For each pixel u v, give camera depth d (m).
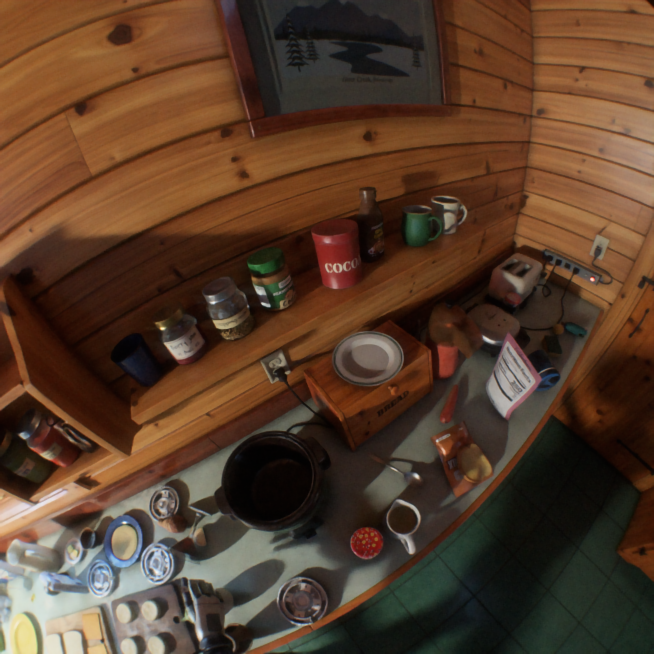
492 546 0.974
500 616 0.686
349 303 0.524
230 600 0.434
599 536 0.748
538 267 0.940
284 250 0.578
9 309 0.261
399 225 0.717
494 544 0.978
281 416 0.881
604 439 1.026
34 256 0.301
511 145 0.787
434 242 0.642
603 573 0.592
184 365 0.467
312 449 0.589
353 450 0.730
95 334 0.438
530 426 0.652
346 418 0.667
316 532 0.586
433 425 0.749
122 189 0.340
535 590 0.714
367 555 0.434
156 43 0.227
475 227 0.682
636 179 0.503
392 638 0.757
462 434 0.651
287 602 0.454
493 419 0.708
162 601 0.441
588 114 0.534
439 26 0.368
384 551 0.519
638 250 0.622
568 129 0.649
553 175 0.835
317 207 0.558
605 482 0.941
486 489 0.566
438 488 0.607
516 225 1.158
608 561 0.622
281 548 0.564
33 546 0.442
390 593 0.939
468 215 0.871
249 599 0.465
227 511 0.501
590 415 1.101
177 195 0.398
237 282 0.560
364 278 0.566
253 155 0.426
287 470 0.688
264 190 0.477
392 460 0.699
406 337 0.796
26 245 0.283
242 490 0.608
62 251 0.329
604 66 0.348
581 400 1.144
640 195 0.518
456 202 0.631
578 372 1.121
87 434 0.358
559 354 0.778
